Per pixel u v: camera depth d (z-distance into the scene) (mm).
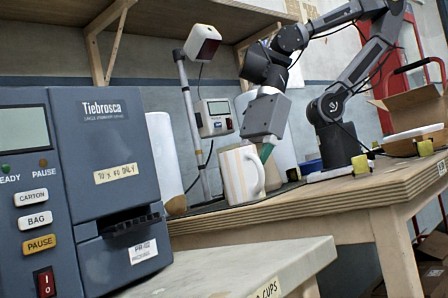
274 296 455
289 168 1119
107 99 608
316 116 916
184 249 896
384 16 941
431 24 4346
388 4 935
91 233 547
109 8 1092
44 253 496
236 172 810
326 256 555
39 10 1021
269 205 699
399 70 2381
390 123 2359
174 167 1071
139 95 654
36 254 489
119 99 623
